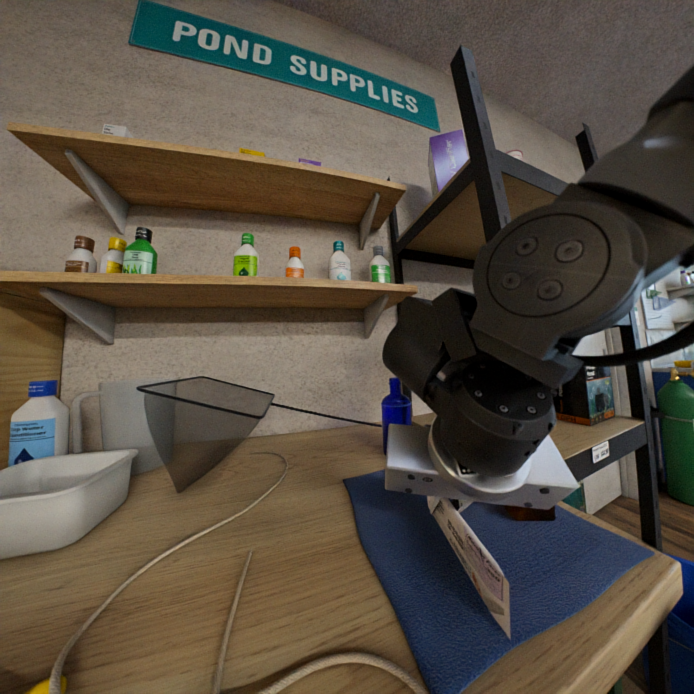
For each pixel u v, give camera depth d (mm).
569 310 70
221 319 576
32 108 470
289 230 661
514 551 184
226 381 564
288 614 146
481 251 98
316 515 260
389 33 860
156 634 130
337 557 197
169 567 182
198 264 571
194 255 569
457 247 768
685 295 1832
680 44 838
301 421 612
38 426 316
